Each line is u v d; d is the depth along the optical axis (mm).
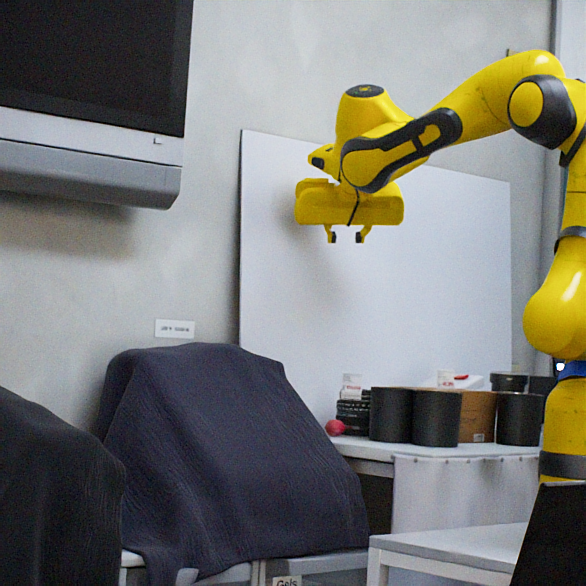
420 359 2896
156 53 2307
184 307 2499
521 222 3190
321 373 2689
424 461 2284
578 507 1030
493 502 2399
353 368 2752
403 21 2887
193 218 2508
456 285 2991
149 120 2302
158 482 2137
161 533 2073
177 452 2180
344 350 2737
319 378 2684
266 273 2600
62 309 2316
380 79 2842
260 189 2600
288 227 2647
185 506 2079
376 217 2633
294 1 2666
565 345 2024
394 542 2067
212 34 2525
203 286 2529
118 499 1967
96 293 2363
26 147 2142
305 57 2691
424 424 2445
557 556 1034
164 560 1988
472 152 3057
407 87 2901
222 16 2540
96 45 2221
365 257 2793
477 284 3043
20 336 2259
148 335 2444
